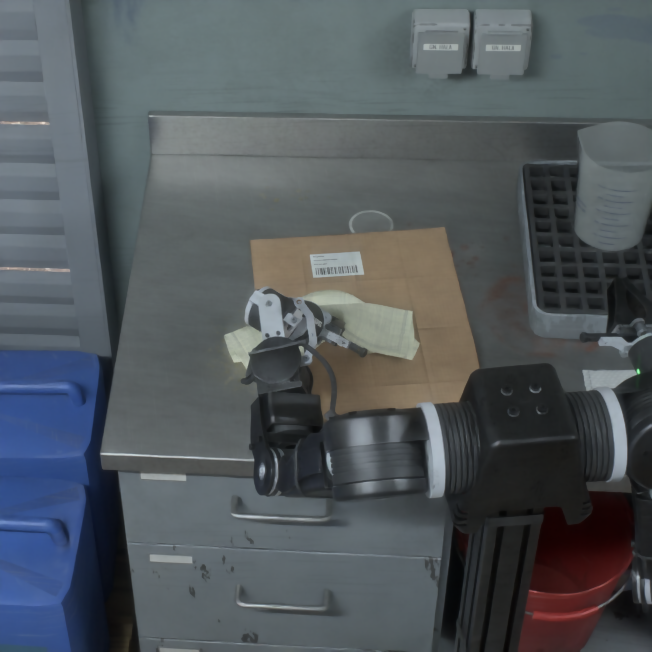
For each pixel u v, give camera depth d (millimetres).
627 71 2317
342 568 2208
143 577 2274
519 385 1617
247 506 2130
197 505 2140
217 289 2262
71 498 2382
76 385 2503
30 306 2719
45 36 2278
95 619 2492
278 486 1806
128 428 2074
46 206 2559
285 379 1866
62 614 2259
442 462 1596
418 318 2188
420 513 2102
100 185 2567
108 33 2366
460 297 2214
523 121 2383
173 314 2229
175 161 2486
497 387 1617
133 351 2179
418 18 2255
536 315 2131
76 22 2295
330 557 2193
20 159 2493
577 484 1615
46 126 2443
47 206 2558
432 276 2249
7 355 2616
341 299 2199
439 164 2442
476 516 1642
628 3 2235
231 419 2075
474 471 1602
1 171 2513
